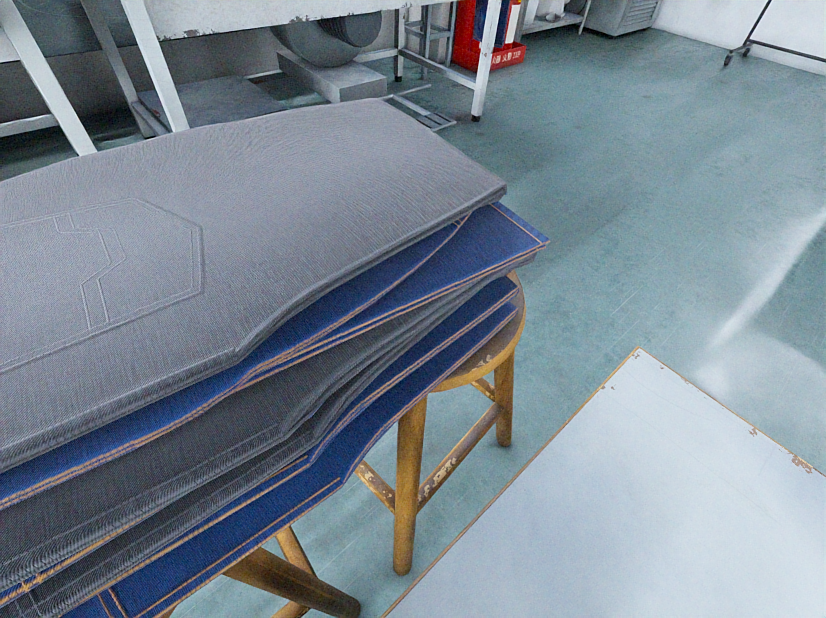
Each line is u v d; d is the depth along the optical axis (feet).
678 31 11.364
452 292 1.075
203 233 0.957
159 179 1.100
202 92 5.269
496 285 1.424
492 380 3.314
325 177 1.146
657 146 6.472
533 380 3.340
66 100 3.141
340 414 1.002
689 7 10.950
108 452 0.676
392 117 1.435
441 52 8.290
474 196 1.148
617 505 1.309
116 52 4.688
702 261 4.556
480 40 6.207
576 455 1.413
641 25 11.044
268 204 1.053
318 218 1.020
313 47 5.254
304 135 1.318
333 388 0.888
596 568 1.186
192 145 1.239
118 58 4.731
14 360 0.696
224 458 0.750
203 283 0.849
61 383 0.675
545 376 3.375
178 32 3.541
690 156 6.311
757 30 10.174
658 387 1.626
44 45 4.654
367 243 0.964
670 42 10.801
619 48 10.091
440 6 7.698
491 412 2.430
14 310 0.766
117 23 4.954
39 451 0.612
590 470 1.380
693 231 4.941
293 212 1.033
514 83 7.948
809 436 3.163
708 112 7.603
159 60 3.380
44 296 0.793
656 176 5.807
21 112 5.411
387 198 1.098
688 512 1.309
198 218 0.994
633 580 1.172
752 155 6.483
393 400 1.243
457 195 1.143
